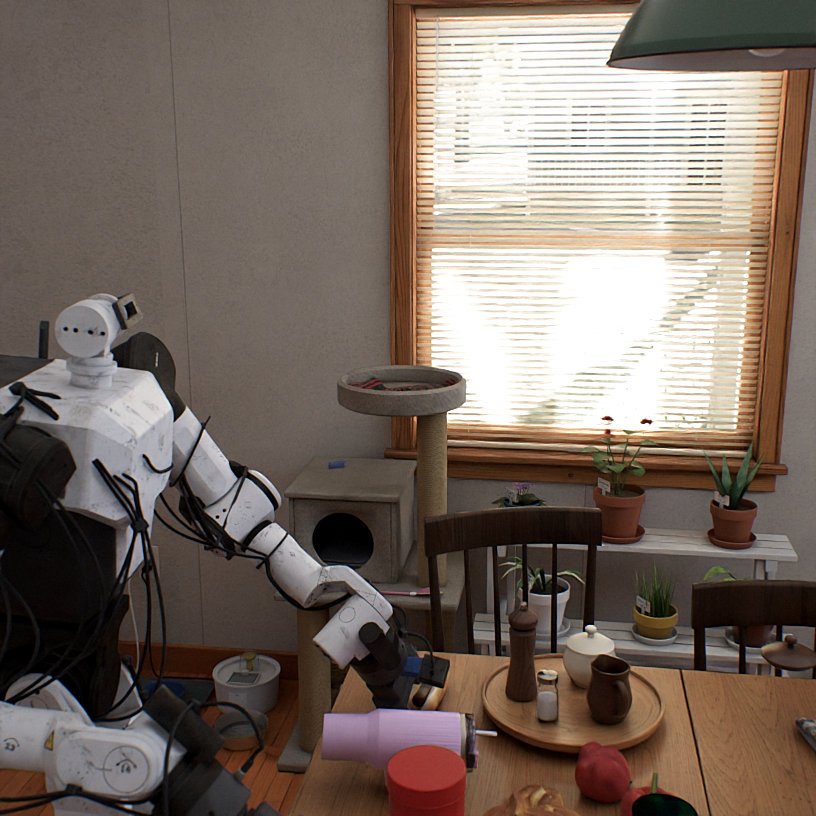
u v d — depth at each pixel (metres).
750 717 1.814
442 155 3.033
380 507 2.872
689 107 2.909
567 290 3.077
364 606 1.620
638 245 3.060
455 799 1.364
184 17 3.025
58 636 1.408
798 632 3.186
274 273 3.163
